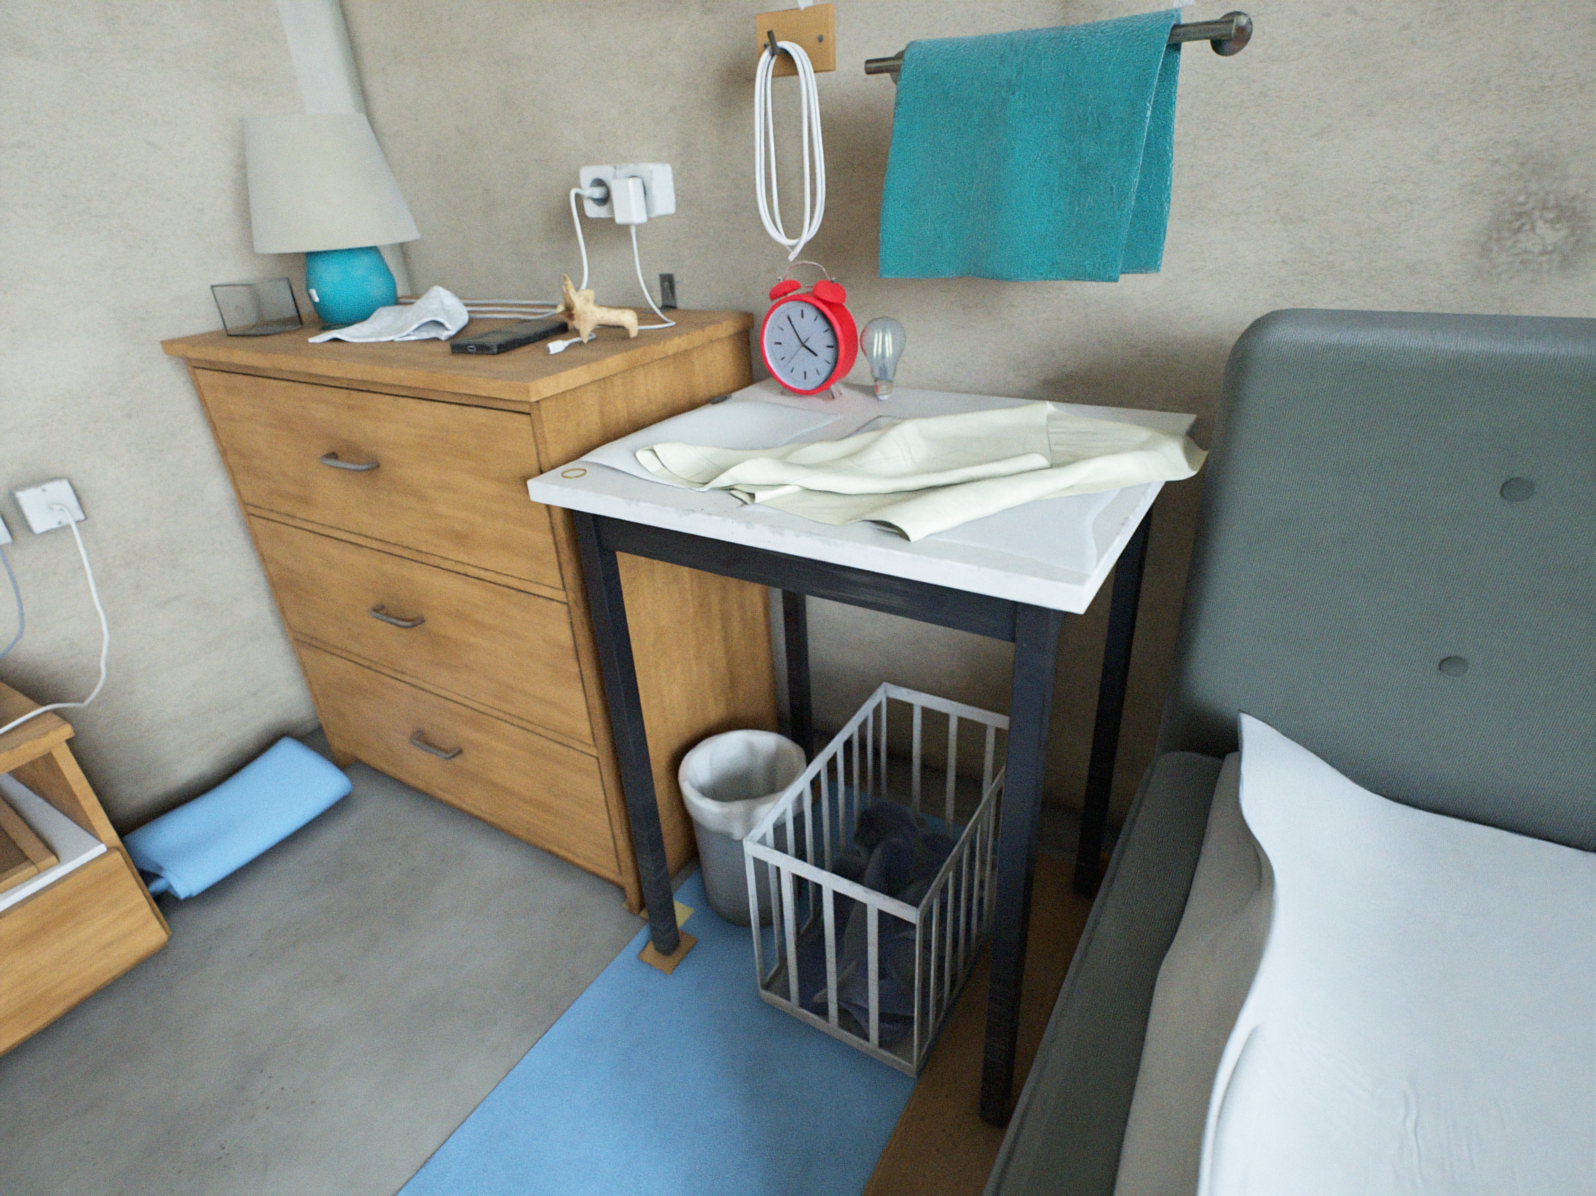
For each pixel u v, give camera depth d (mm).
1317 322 801
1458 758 858
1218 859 799
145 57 1386
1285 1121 574
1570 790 818
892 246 1026
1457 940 724
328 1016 1231
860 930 1224
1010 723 771
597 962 1289
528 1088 1117
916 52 931
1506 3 836
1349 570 837
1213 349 1096
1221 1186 502
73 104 1322
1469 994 679
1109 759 1209
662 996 1228
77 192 1348
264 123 1250
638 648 1226
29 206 1303
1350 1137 582
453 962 1303
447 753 1424
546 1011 1219
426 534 1215
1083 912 1311
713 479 887
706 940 1311
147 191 1424
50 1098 1143
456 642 1297
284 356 1178
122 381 1448
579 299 1115
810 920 1307
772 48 1043
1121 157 865
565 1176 1018
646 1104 1090
